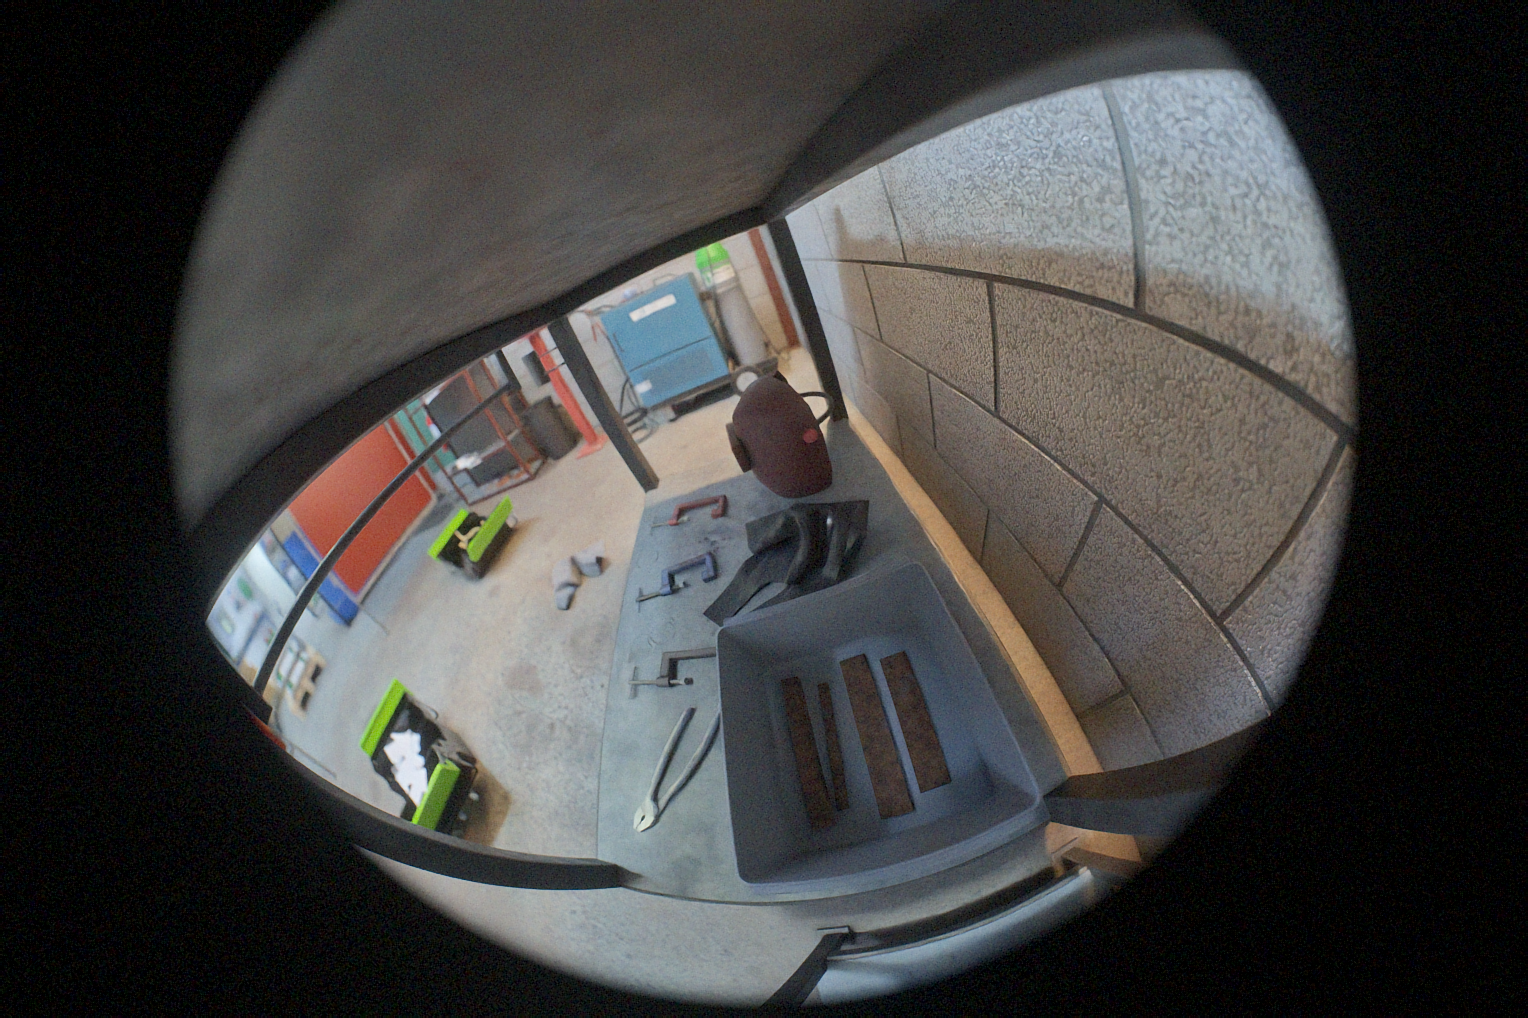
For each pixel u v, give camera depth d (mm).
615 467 1845
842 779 246
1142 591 180
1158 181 84
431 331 270
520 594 1102
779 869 118
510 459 2338
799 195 417
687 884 121
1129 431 204
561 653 802
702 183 336
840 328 1226
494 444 2035
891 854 104
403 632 952
